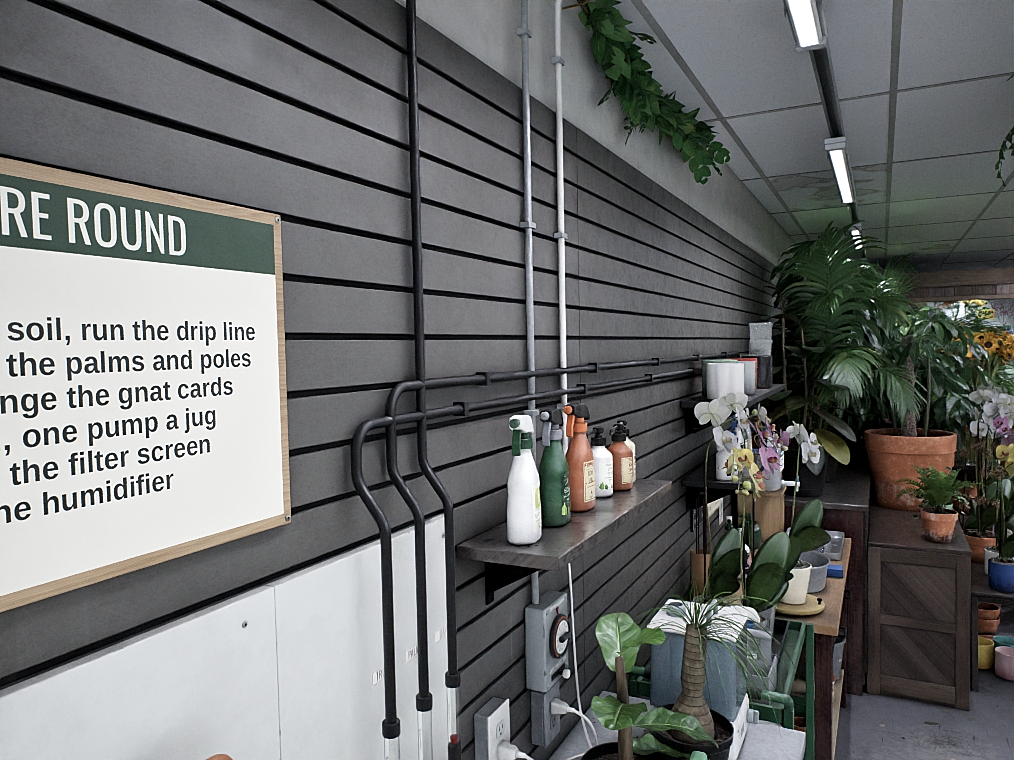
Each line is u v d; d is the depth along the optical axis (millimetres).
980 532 4295
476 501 1394
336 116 1034
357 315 1075
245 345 869
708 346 3258
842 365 3910
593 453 1711
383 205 1130
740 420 2470
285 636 923
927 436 4745
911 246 7195
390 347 1148
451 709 1281
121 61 740
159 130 779
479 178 1415
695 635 1500
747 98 2727
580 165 1866
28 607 662
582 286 1883
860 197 4667
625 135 2256
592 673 1962
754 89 2631
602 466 1701
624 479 1775
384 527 1028
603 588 2037
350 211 1060
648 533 2429
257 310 886
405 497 1111
